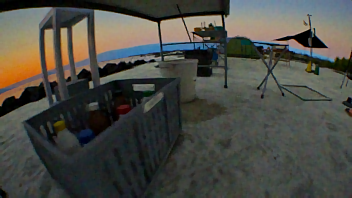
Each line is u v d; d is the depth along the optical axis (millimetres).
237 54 6685
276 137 474
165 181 364
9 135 512
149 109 338
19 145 440
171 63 840
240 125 619
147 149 331
